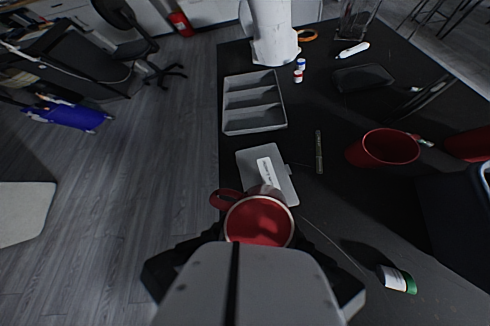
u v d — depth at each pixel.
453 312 0.199
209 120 1.370
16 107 2.049
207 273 0.089
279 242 0.157
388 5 1.856
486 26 1.410
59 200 1.195
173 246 0.905
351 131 0.350
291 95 0.436
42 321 0.823
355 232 0.256
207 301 0.072
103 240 0.987
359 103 0.386
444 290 0.209
